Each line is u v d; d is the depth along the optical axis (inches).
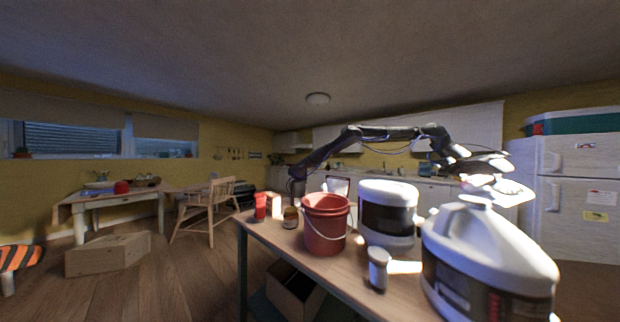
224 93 61.74
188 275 38.63
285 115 94.46
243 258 24.30
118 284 35.77
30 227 51.44
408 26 29.33
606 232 35.72
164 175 80.56
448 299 8.79
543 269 6.81
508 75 46.46
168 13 27.06
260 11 26.54
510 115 60.36
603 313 19.65
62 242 52.58
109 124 64.33
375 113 88.44
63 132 59.04
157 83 53.59
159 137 77.81
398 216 11.61
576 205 38.15
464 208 9.37
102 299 32.03
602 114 41.24
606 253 35.73
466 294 8.05
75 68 44.65
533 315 6.77
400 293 10.78
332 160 116.14
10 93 47.94
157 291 34.02
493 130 55.63
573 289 23.22
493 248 7.68
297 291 27.15
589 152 37.01
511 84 52.14
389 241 11.79
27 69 45.40
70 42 34.28
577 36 31.39
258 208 21.18
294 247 16.10
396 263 13.81
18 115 48.96
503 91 57.69
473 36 31.62
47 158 53.44
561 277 25.54
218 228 63.61
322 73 46.22
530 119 52.05
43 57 39.69
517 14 26.69
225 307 30.57
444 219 9.61
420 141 70.33
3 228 47.91
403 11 26.32
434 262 9.67
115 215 66.87
